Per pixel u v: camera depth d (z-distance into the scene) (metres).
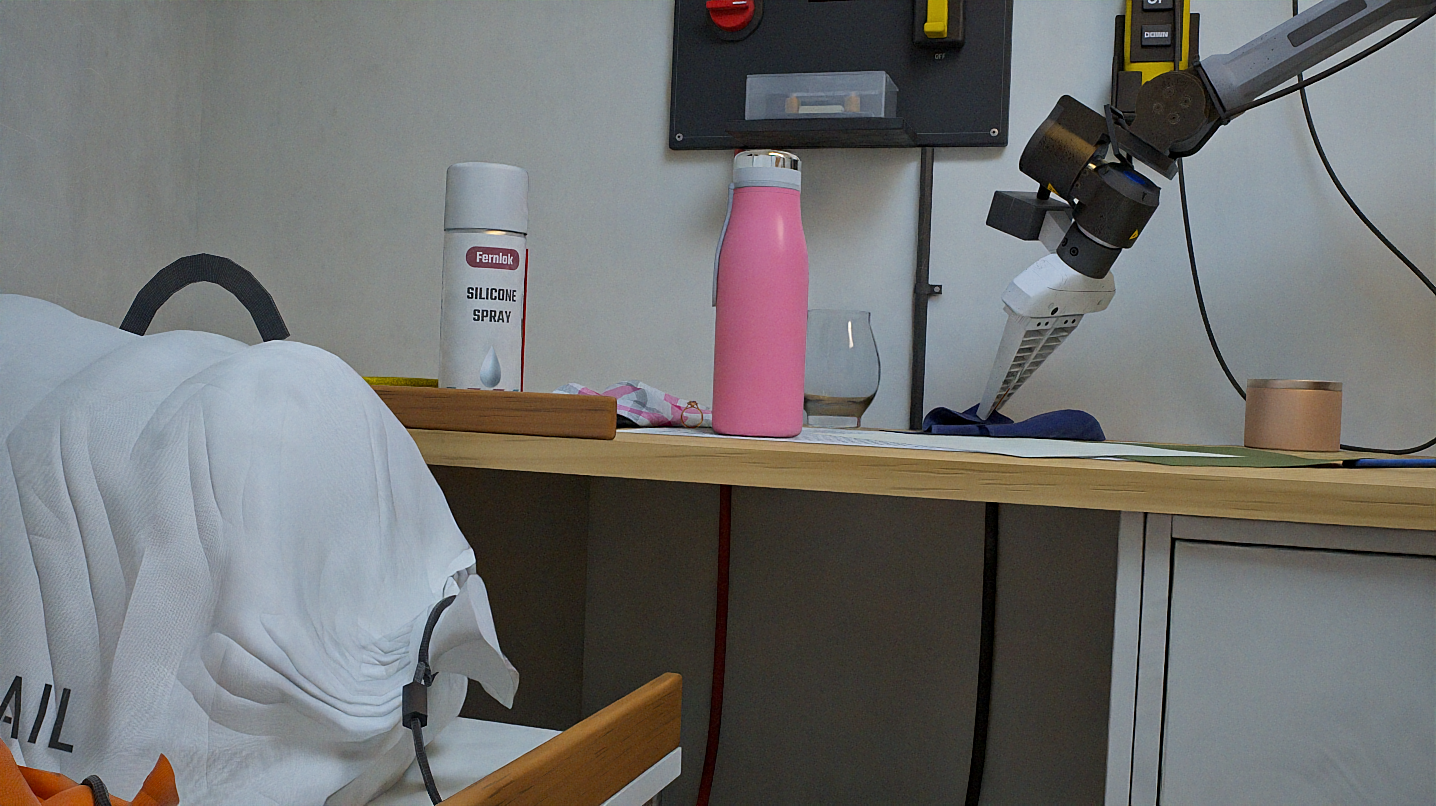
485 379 0.995
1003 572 1.336
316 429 0.729
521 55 1.497
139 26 1.387
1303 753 0.772
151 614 0.653
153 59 1.438
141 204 1.423
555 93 1.484
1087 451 0.955
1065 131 1.106
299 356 0.752
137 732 0.640
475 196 0.991
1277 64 1.037
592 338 1.472
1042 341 1.184
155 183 1.467
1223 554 0.785
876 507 1.376
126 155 1.367
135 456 0.690
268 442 0.696
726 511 1.404
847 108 1.313
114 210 1.339
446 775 0.790
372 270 1.558
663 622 1.449
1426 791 0.751
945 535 1.354
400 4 1.544
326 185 1.577
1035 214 1.140
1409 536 0.753
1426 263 1.214
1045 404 1.322
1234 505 0.769
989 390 1.210
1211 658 0.787
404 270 1.545
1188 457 0.946
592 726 0.731
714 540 1.430
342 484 0.737
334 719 0.667
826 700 1.393
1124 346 1.298
